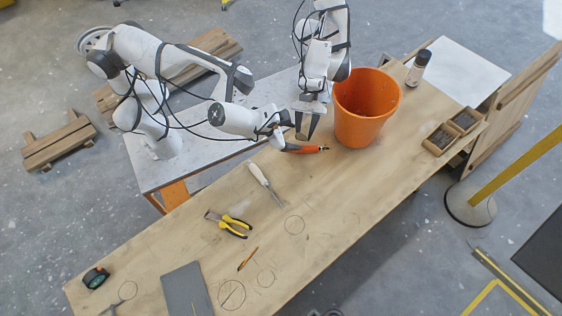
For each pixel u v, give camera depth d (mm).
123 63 1025
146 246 1284
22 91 2740
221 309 1161
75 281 1230
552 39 2786
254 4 3191
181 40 2977
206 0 3251
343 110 1232
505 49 2754
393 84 1300
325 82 1147
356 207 1327
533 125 2374
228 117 901
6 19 3212
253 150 1990
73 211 2188
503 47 2766
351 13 3066
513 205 2086
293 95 1784
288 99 1772
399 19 2996
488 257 1928
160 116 1459
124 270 1242
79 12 3229
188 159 1609
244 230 1299
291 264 1227
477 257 1934
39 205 2220
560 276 1870
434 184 2178
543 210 2063
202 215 1337
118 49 968
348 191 1364
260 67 2772
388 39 2875
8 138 2506
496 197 2117
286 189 1379
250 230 1298
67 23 3153
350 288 1880
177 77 2598
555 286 1846
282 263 1230
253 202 1356
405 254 1962
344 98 1378
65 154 2414
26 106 2657
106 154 2400
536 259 1919
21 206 2222
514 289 1842
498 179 1760
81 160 2383
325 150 1466
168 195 1975
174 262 1248
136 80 1217
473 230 2017
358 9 3090
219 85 969
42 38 3058
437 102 1573
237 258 1246
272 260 1237
